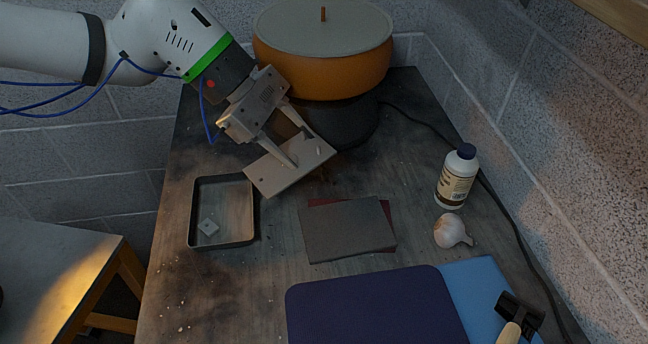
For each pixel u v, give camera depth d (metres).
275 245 0.640
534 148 0.624
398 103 0.937
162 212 0.685
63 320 0.689
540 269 0.615
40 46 0.512
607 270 0.506
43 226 0.834
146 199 1.277
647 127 0.430
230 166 0.771
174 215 0.680
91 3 0.824
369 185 0.741
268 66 0.642
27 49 0.505
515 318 0.497
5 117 0.979
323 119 0.756
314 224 0.651
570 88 0.534
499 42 0.687
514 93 0.661
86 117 1.018
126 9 0.527
